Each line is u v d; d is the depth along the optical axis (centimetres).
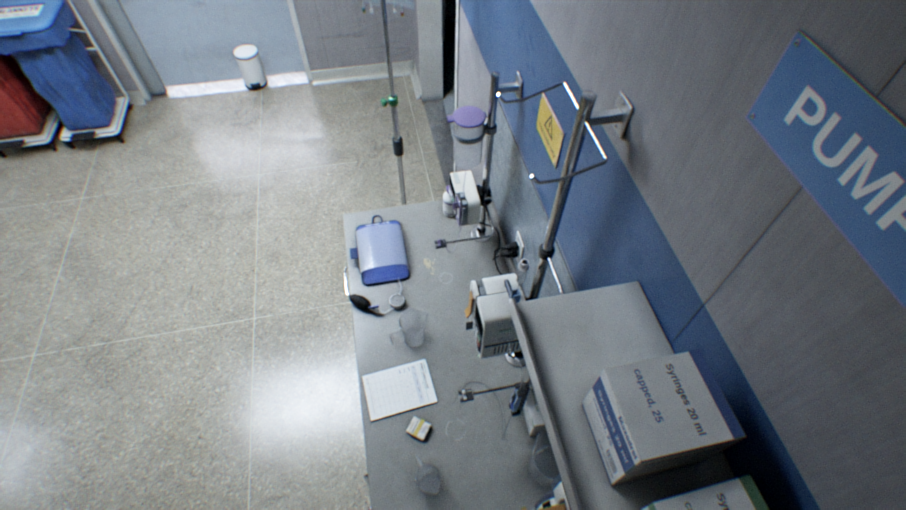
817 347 54.0
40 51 294.6
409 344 167.4
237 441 234.4
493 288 132.2
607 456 69.8
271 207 319.8
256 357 259.4
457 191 170.0
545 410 75.9
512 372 162.1
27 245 299.2
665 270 81.8
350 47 380.9
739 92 59.4
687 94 69.1
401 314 174.0
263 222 312.4
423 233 195.2
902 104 41.4
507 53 148.9
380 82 398.7
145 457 229.5
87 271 289.0
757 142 57.9
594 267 110.3
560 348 82.9
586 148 104.6
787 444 60.7
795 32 50.5
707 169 67.4
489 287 132.3
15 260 292.7
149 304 276.8
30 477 223.5
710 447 62.0
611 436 67.1
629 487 70.4
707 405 63.3
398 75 404.4
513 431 151.0
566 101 111.0
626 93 85.1
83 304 276.1
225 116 371.5
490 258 188.7
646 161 82.3
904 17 40.2
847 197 47.3
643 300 88.6
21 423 237.5
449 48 428.4
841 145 47.0
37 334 265.0
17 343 261.7
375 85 396.3
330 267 293.3
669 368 66.2
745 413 67.5
